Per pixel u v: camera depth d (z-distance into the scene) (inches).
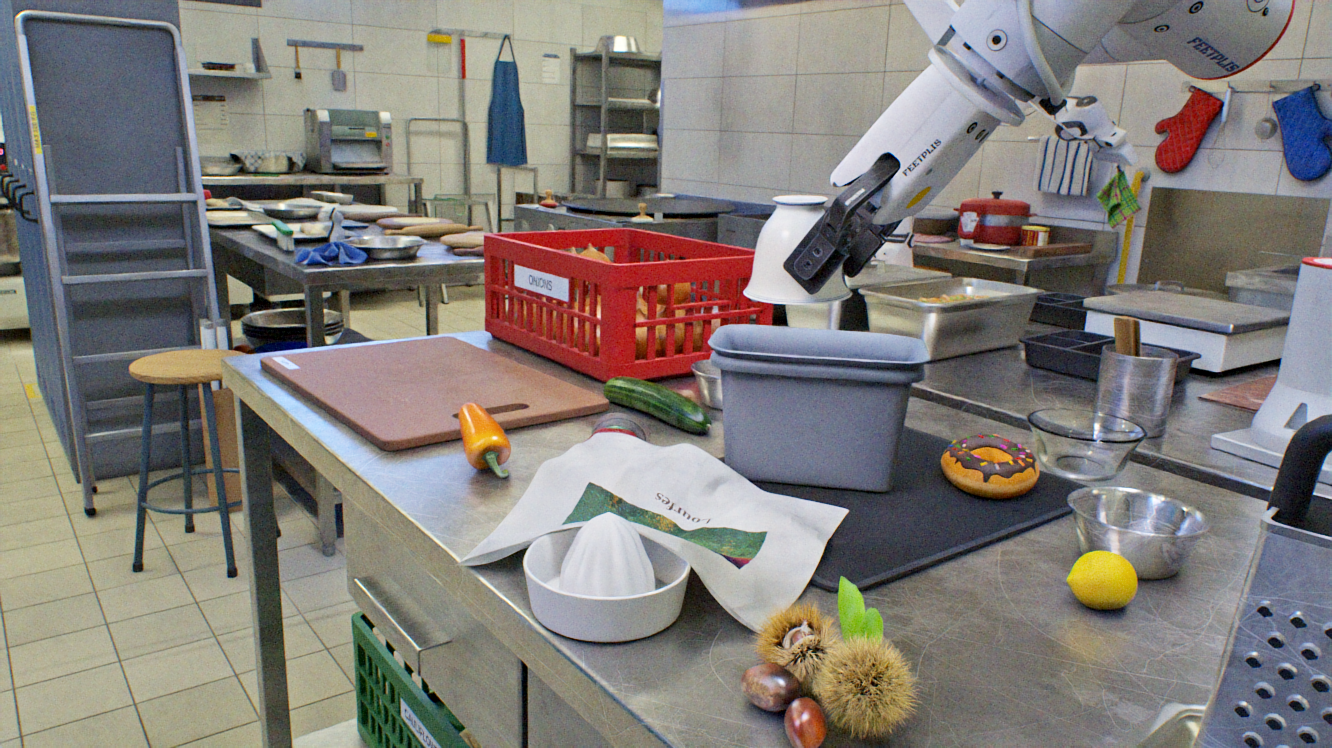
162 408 129.07
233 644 88.58
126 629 90.47
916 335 59.77
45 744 73.76
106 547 107.23
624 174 311.58
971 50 22.98
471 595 30.19
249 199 245.31
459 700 33.41
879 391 35.75
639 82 307.10
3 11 119.52
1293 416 42.51
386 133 244.98
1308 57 124.99
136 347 125.51
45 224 110.85
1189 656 26.55
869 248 28.14
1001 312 62.79
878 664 21.79
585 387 51.66
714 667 25.16
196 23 229.37
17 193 141.31
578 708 25.38
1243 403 52.75
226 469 110.70
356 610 95.49
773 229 27.20
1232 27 23.15
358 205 171.87
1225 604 29.66
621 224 179.10
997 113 23.16
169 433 130.31
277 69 242.33
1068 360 57.87
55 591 97.09
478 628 31.26
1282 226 129.81
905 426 46.11
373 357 54.37
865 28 182.46
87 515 115.49
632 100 288.24
